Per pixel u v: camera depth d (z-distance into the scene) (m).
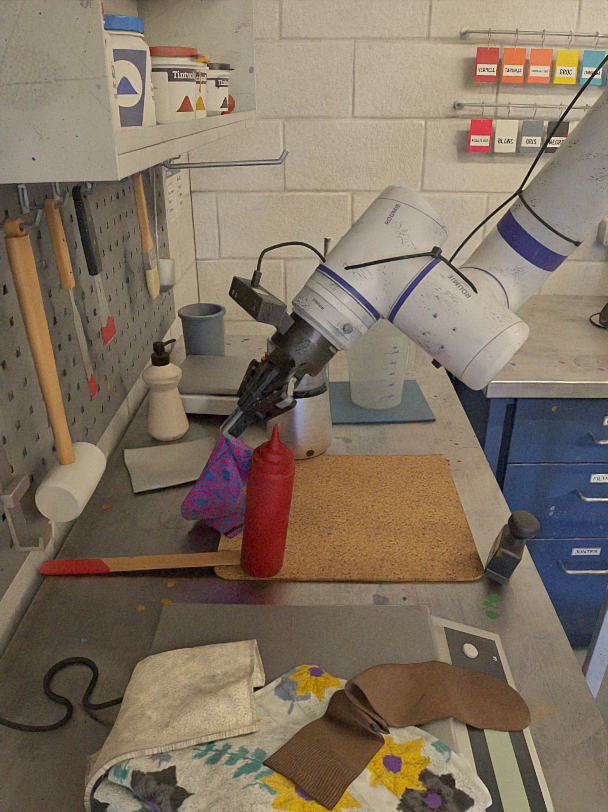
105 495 0.950
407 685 0.543
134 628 0.710
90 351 0.952
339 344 0.748
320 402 0.997
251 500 0.728
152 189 1.304
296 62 1.652
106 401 1.028
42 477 0.782
